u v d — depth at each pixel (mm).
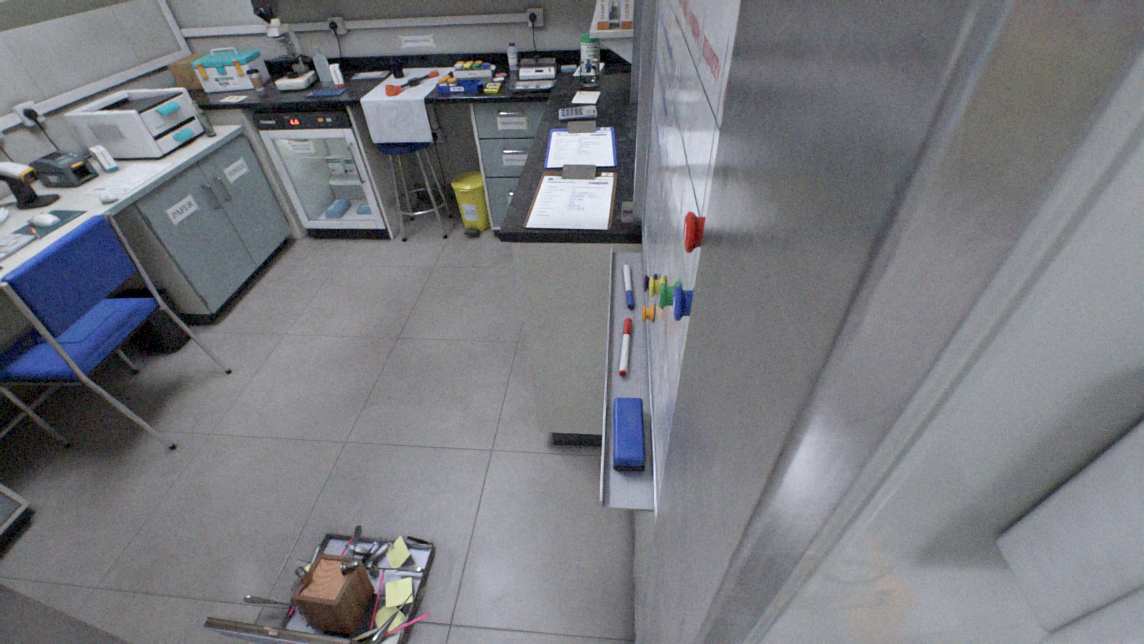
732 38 270
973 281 71
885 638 190
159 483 1799
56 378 1639
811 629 190
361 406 2039
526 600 1449
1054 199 65
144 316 1872
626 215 1200
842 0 81
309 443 1909
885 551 139
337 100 2446
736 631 186
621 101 1956
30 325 2135
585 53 2581
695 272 380
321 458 1854
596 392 1625
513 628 1394
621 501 636
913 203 64
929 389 93
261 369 2230
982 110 55
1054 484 110
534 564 1527
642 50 958
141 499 1752
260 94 2601
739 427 142
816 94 91
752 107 136
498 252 2876
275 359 2276
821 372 88
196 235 2309
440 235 3052
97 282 1648
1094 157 61
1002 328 81
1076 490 105
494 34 2715
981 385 91
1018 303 77
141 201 2030
